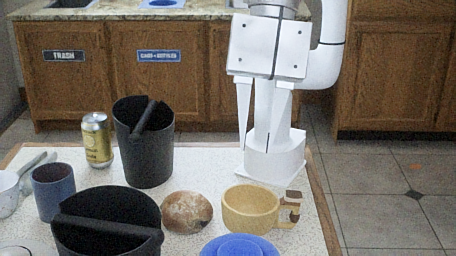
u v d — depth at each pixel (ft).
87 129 3.617
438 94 8.619
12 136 9.713
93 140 3.650
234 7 9.517
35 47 8.857
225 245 2.538
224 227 3.142
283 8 2.342
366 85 8.586
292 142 3.620
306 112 10.573
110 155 3.773
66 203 2.521
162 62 8.876
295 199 2.970
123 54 8.841
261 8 2.362
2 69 10.344
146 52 8.791
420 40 8.170
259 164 3.556
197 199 3.094
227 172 3.734
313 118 10.305
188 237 3.057
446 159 8.738
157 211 2.436
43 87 9.215
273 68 2.391
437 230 6.963
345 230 7.001
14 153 4.023
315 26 10.214
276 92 2.463
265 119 3.460
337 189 7.934
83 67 8.992
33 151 4.054
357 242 6.763
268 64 2.395
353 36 8.196
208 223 3.136
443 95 8.614
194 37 8.626
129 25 8.563
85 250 2.680
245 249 2.510
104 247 2.714
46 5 9.125
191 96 9.156
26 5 9.192
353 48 8.290
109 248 2.720
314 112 10.570
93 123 3.608
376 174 8.322
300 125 10.017
